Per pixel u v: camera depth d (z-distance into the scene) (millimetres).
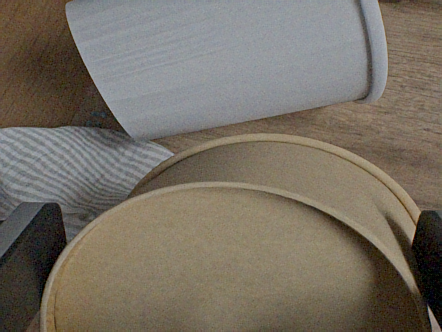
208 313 112
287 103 211
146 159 248
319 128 260
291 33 185
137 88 194
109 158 245
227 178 107
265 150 147
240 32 186
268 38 186
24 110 264
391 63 272
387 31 279
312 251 107
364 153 255
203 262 111
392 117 262
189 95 197
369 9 179
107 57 190
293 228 107
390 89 267
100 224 115
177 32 187
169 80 193
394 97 265
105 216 109
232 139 165
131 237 114
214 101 201
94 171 236
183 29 187
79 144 235
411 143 257
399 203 157
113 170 243
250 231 109
